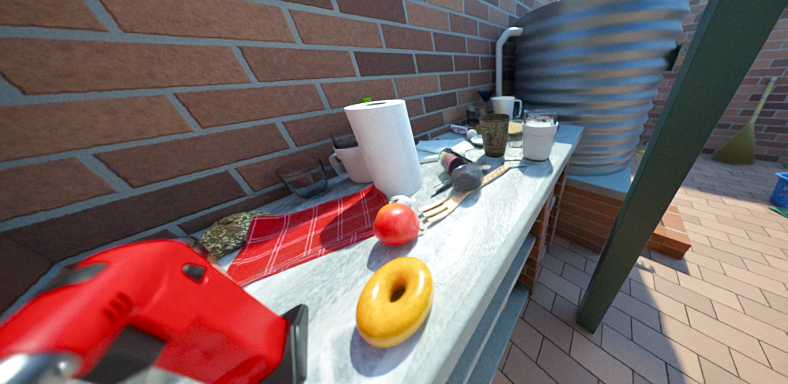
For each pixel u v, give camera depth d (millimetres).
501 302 556
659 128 426
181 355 129
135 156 318
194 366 135
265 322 183
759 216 1355
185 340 127
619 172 1082
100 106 287
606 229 1073
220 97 373
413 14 657
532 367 747
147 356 105
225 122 385
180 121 344
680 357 744
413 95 733
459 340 208
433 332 205
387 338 181
